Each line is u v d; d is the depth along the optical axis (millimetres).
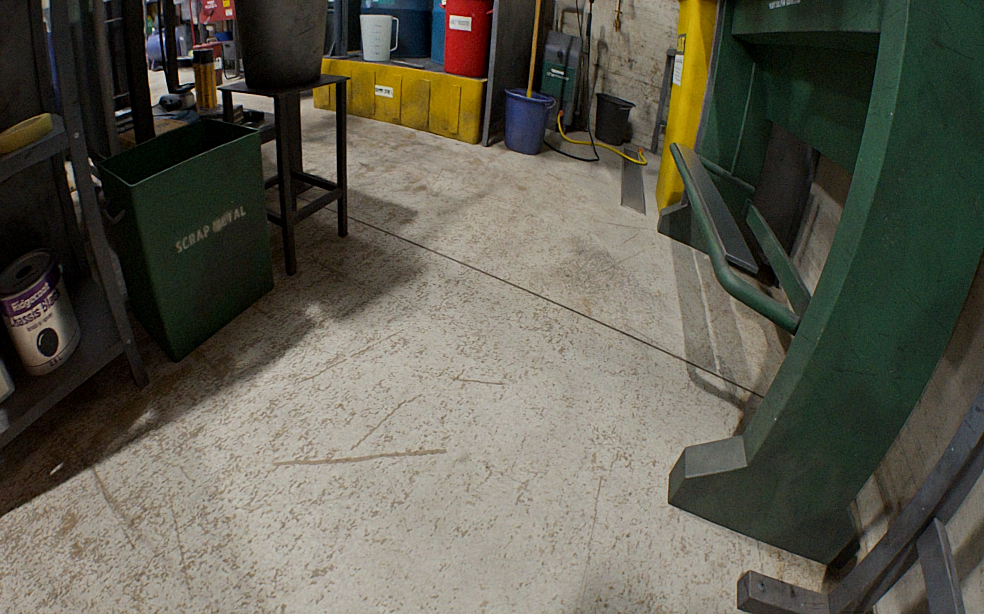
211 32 4976
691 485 513
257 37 859
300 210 1064
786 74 730
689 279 1154
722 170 1117
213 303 855
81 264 789
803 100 643
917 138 147
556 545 530
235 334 888
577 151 2224
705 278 1164
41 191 666
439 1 2280
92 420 641
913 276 185
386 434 706
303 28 878
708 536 484
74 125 485
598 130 2517
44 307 533
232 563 493
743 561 425
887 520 262
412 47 2604
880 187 209
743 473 443
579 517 563
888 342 229
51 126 497
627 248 1299
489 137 2260
